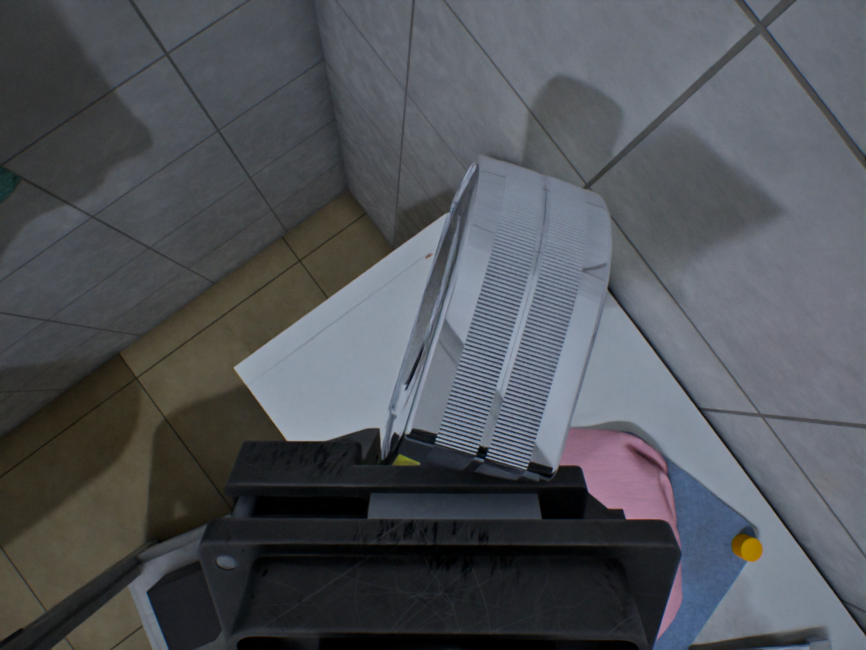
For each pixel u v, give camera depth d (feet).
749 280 1.103
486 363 0.459
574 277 0.472
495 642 0.397
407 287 1.622
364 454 0.558
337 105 3.134
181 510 4.424
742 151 0.914
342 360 1.595
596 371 1.635
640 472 1.509
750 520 1.627
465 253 0.464
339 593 0.411
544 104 1.334
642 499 1.501
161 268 3.631
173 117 2.378
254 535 0.440
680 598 1.527
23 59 1.663
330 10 2.210
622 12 0.943
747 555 1.560
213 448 4.476
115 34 1.808
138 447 4.443
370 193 3.976
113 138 2.242
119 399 4.463
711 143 0.961
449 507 0.469
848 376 1.030
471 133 1.809
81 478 4.398
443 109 1.879
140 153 2.443
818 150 0.793
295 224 4.599
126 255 3.167
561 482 0.478
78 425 4.429
